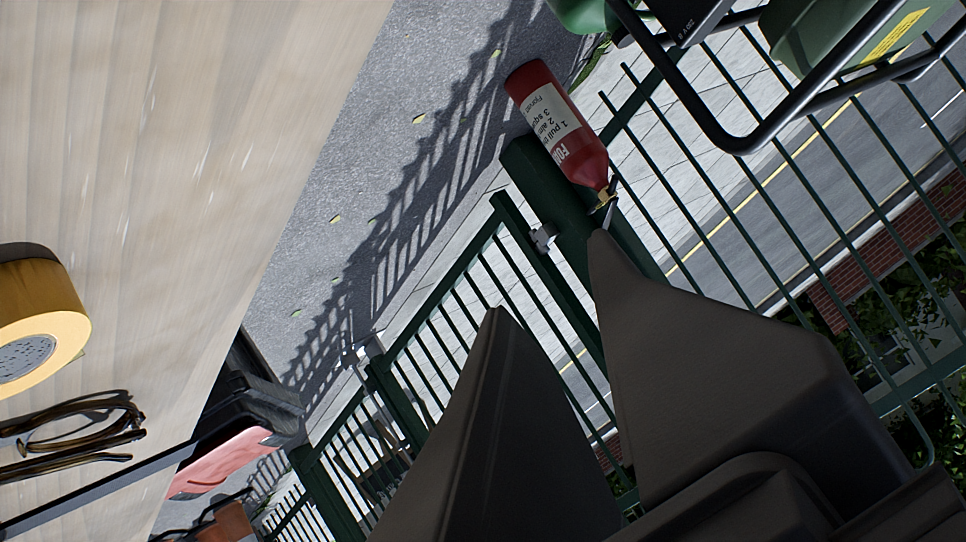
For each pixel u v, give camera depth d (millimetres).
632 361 113
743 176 5115
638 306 124
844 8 1232
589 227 2728
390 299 3449
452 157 2646
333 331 3395
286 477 5172
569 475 147
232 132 291
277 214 359
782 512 76
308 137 322
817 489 83
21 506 476
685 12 1367
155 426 490
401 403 3632
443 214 2999
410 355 3502
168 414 485
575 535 137
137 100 248
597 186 2339
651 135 3508
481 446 131
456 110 2399
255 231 360
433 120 2374
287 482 5315
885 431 85
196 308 390
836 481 86
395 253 3059
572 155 2324
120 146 261
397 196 2665
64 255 293
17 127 226
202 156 292
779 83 3896
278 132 307
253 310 2784
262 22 251
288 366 3451
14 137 229
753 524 77
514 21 2158
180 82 253
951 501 70
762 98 3948
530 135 2805
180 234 328
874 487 86
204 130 281
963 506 69
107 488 526
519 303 4666
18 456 413
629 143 3442
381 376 3667
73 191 266
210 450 1667
